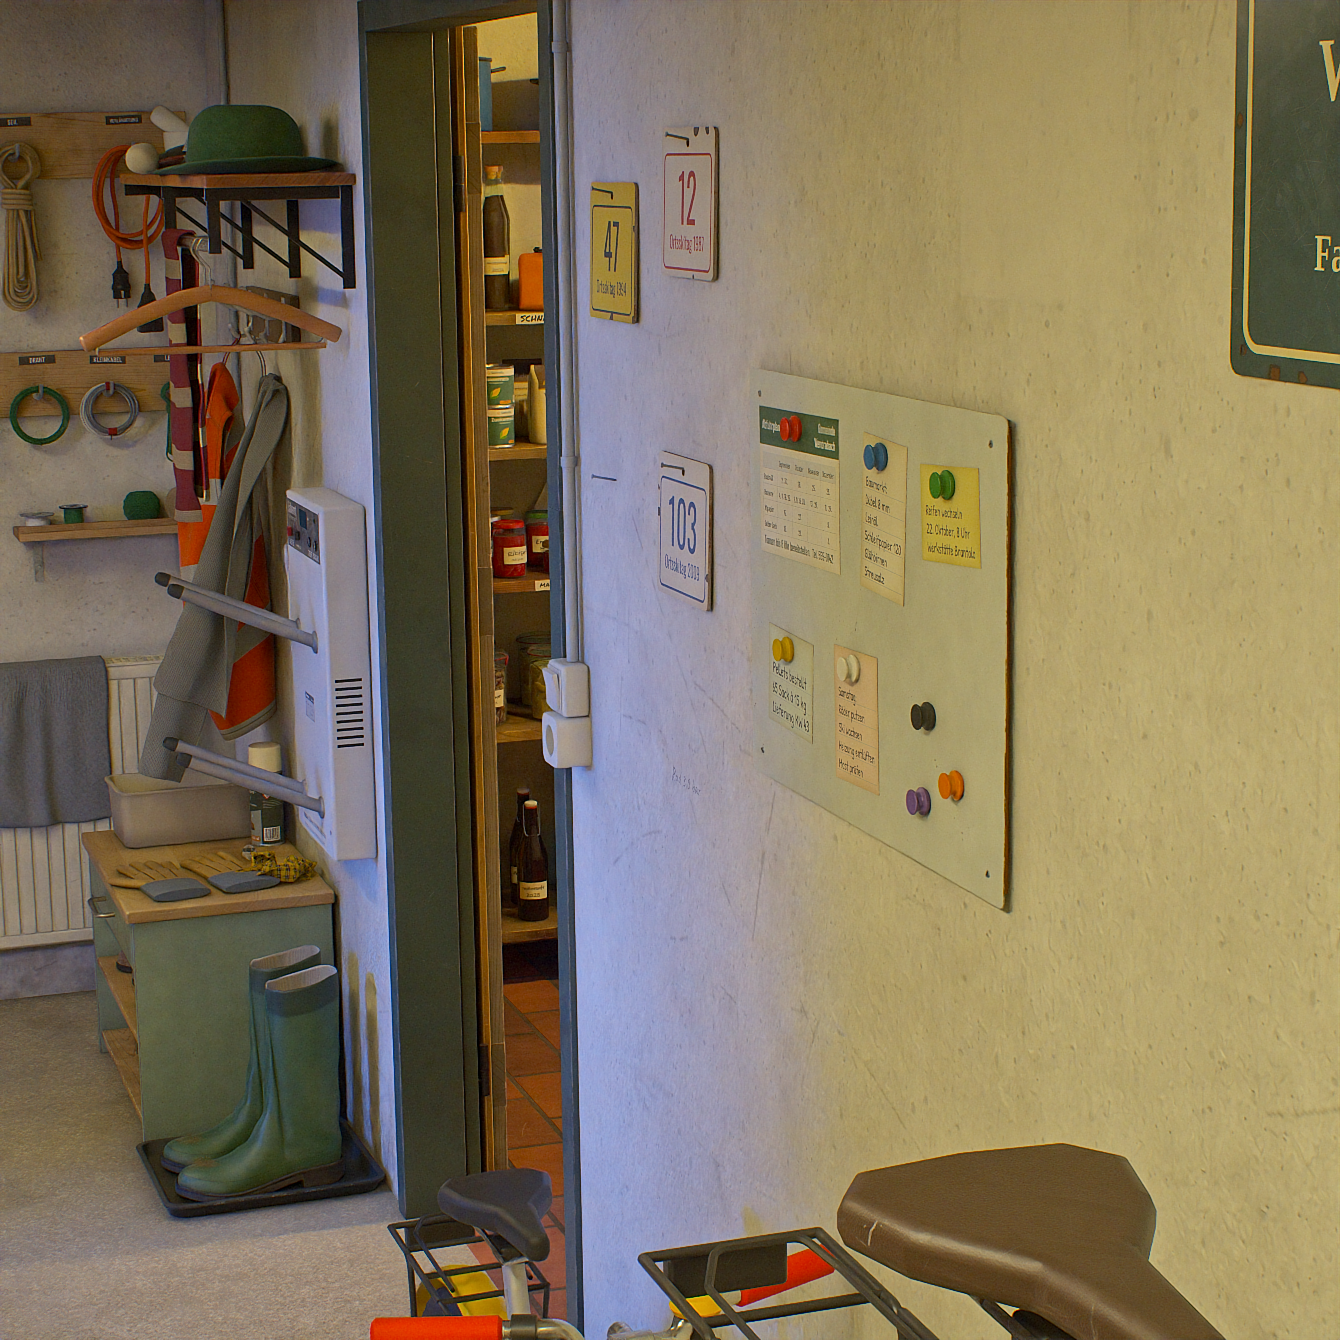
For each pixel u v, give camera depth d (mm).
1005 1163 1443
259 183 4468
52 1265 4534
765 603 2836
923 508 2442
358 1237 4638
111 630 5916
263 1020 4923
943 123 2373
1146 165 2044
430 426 4487
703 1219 3214
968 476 2349
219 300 4563
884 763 2571
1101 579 2162
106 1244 4620
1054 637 2246
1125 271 2087
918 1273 1361
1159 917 2112
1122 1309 1264
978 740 2371
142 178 5062
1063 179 2171
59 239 5740
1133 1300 1269
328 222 4745
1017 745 2327
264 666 5464
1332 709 1860
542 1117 5204
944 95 2367
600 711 3450
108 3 5690
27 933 5862
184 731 5293
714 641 3029
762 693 2864
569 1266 3743
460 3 3791
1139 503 2094
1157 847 2107
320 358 4890
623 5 3162
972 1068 2462
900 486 2486
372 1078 4927
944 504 2399
